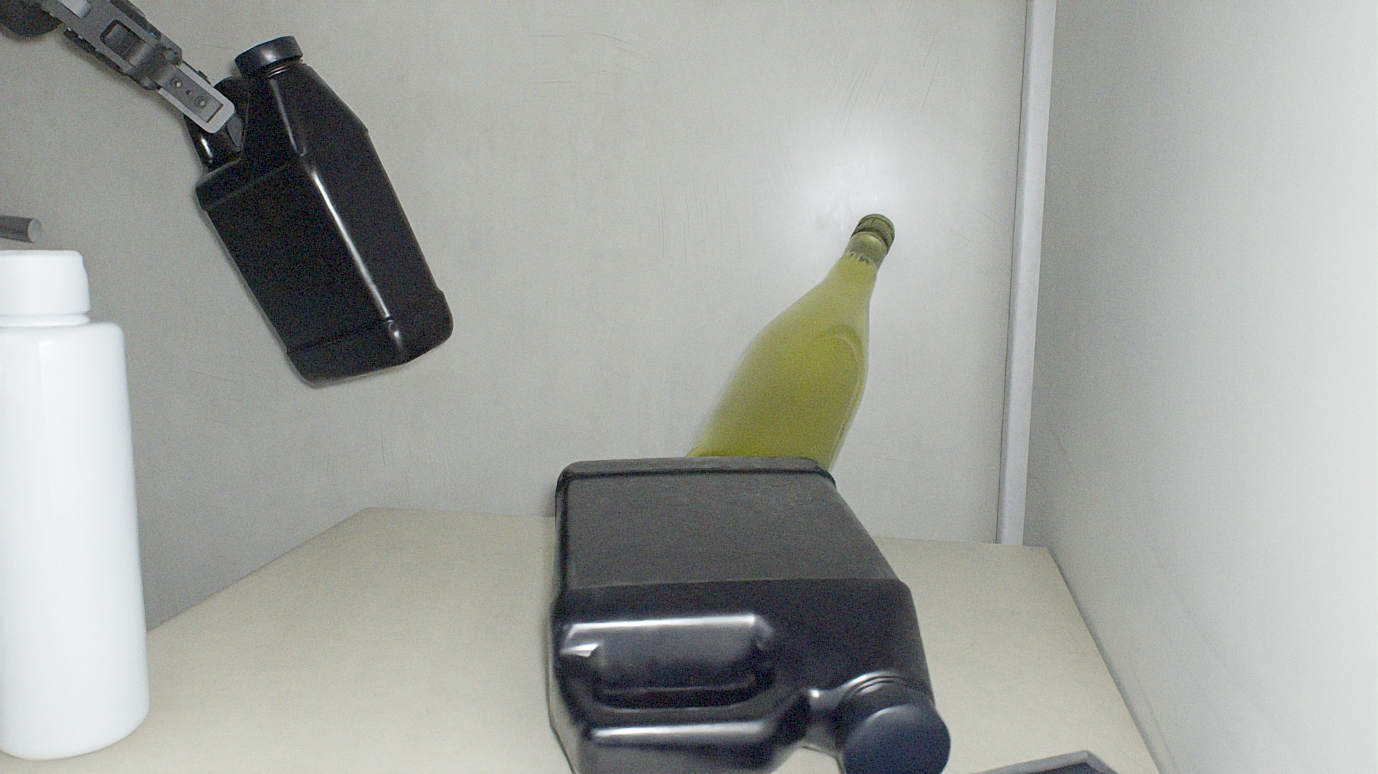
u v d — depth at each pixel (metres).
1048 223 0.670
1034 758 0.375
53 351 0.344
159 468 0.877
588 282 0.805
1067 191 0.605
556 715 0.355
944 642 0.476
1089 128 0.547
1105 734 0.393
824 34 0.755
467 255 0.815
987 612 0.512
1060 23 0.653
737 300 0.792
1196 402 0.347
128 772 0.359
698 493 0.460
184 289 0.850
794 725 0.347
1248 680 0.290
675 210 0.788
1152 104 0.419
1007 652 0.466
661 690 0.370
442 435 0.840
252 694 0.417
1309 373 0.257
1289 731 0.261
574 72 0.783
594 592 0.376
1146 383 0.412
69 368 0.347
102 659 0.365
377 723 0.395
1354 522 0.230
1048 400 0.643
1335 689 0.236
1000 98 0.746
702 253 0.790
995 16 0.738
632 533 0.421
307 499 0.864
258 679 0.431
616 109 0.783
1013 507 0.727
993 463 0.785
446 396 0.834
